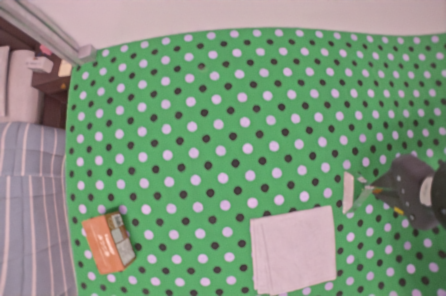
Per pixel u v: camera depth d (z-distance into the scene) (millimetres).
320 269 429
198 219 457
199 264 443
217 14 461
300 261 433
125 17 424
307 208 454
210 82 499
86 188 471
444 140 465
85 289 435
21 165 876
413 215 243
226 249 447
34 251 879
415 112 478
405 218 440
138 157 478
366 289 419
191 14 453
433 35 511
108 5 374
